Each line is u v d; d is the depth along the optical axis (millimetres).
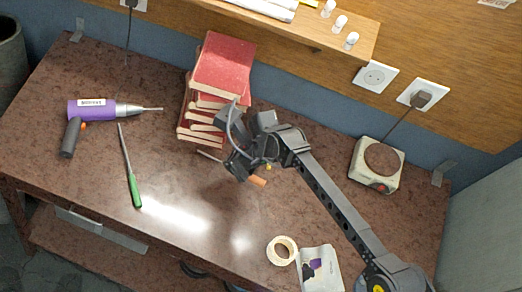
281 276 1105
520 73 848
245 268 1118
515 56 827
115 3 1218
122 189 1207
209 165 1218
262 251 1129
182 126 1182
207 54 1046
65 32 1409
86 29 1390
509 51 824
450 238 1147
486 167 1087
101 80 1333
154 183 1208
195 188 1197
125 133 1265
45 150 1260
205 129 1165
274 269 1112
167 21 1193
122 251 1830
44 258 2073
